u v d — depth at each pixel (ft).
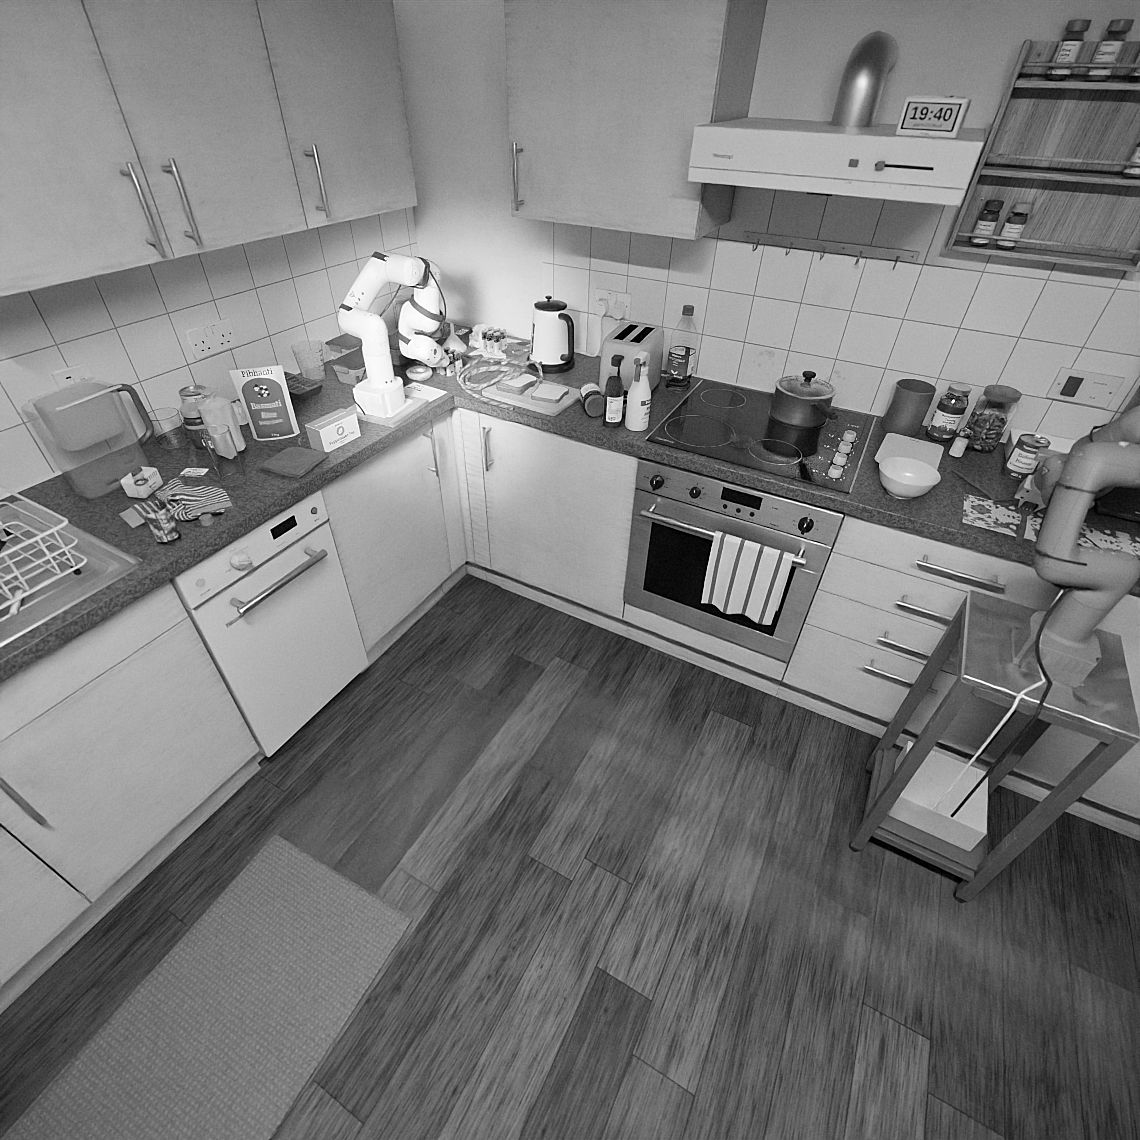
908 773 4.910
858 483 5.377
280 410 5.677
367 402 6.065
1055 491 3.789
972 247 5.141
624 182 5.432
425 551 7.383
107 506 4.897
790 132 4.320
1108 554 3.749
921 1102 4.381
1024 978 4.997
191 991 4.815
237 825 5.884
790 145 4.361
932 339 5.853
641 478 6.063
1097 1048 4.644
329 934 5.149
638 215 5.529
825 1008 4.813
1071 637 4.062
